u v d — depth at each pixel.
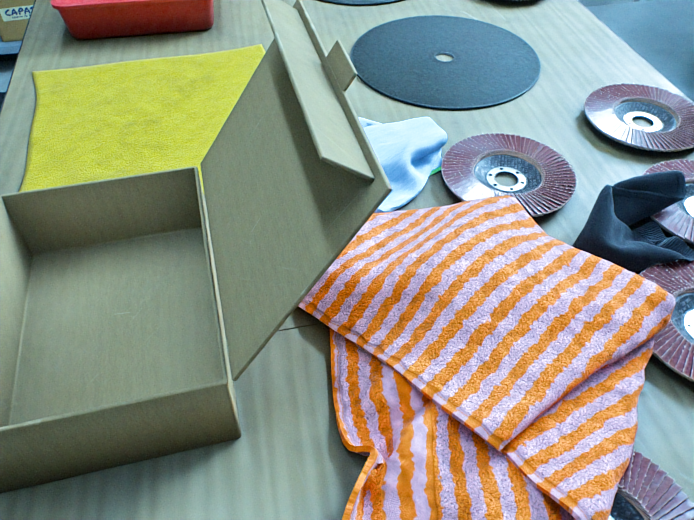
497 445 0.361
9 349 0.421
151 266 0.496
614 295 0.422
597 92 0.665
